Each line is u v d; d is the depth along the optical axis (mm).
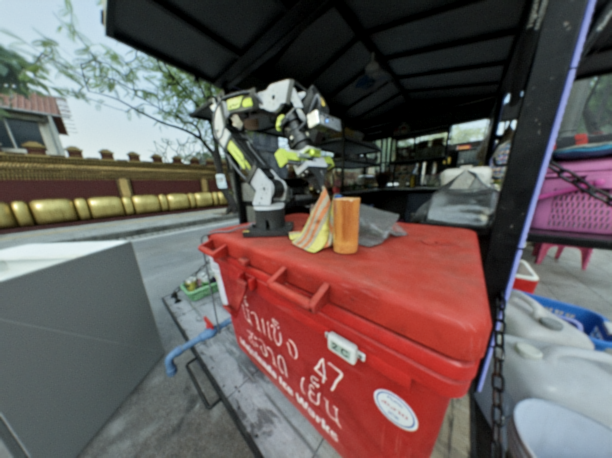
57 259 899
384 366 259
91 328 802
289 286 370
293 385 494
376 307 244
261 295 457
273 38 881
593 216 490
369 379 299
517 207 498
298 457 469
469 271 277
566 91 414
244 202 1525
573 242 479
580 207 499
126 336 953
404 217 2732
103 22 830
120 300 929
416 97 2489
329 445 489
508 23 1152
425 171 8996
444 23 1223
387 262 319
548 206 534
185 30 866
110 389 869
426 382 223
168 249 3343
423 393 240
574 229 517
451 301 209
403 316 222
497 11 1083
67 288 727
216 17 801
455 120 2364
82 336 770
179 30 866
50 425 667
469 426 516
